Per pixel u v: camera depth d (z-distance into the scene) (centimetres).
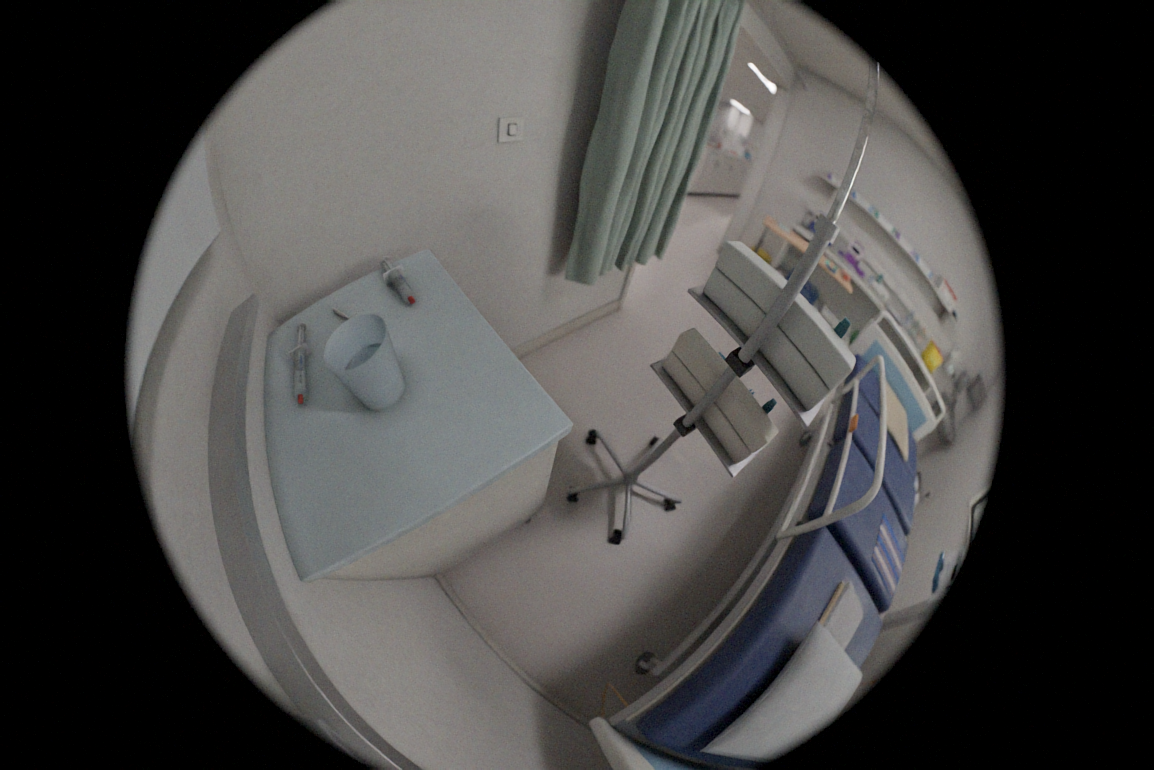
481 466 38.0
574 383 153.3
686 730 18.3
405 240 72.5
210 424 15.7
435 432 40.0
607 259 118.6
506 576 94.4
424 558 52.9
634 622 85.3
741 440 62.3
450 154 60.9
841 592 34.2
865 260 140.5
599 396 150.2
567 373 156.6
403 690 18.7
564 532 108.5
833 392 176.5
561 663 72.0
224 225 21.7
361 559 31.1
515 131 64.8
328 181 42.4
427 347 49.0
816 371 39.7
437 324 52.5
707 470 130.4
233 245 27.8
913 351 69.8
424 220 72.1
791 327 42.4
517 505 67.8
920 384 103.7
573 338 172.0
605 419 142.6
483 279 105.4
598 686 64.7
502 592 89.9
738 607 51.6
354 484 32.7
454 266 92.3
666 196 105.1
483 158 68.3
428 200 68.0
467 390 44.9
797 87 89.1
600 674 68.9
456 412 42.4
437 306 55.4
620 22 34.0
